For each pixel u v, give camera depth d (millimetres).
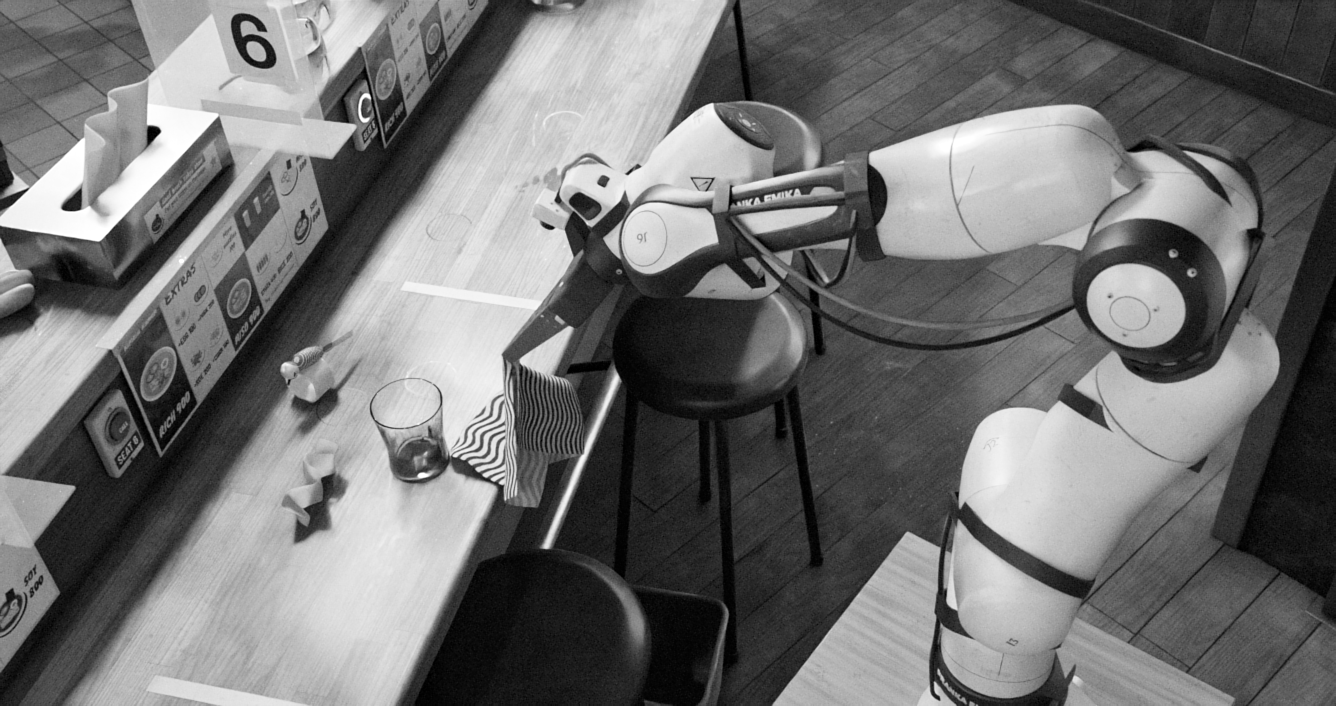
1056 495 1176
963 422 2860
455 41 2226
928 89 3788
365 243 1917
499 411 1662
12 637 1394
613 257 1367
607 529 2686
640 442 2853
